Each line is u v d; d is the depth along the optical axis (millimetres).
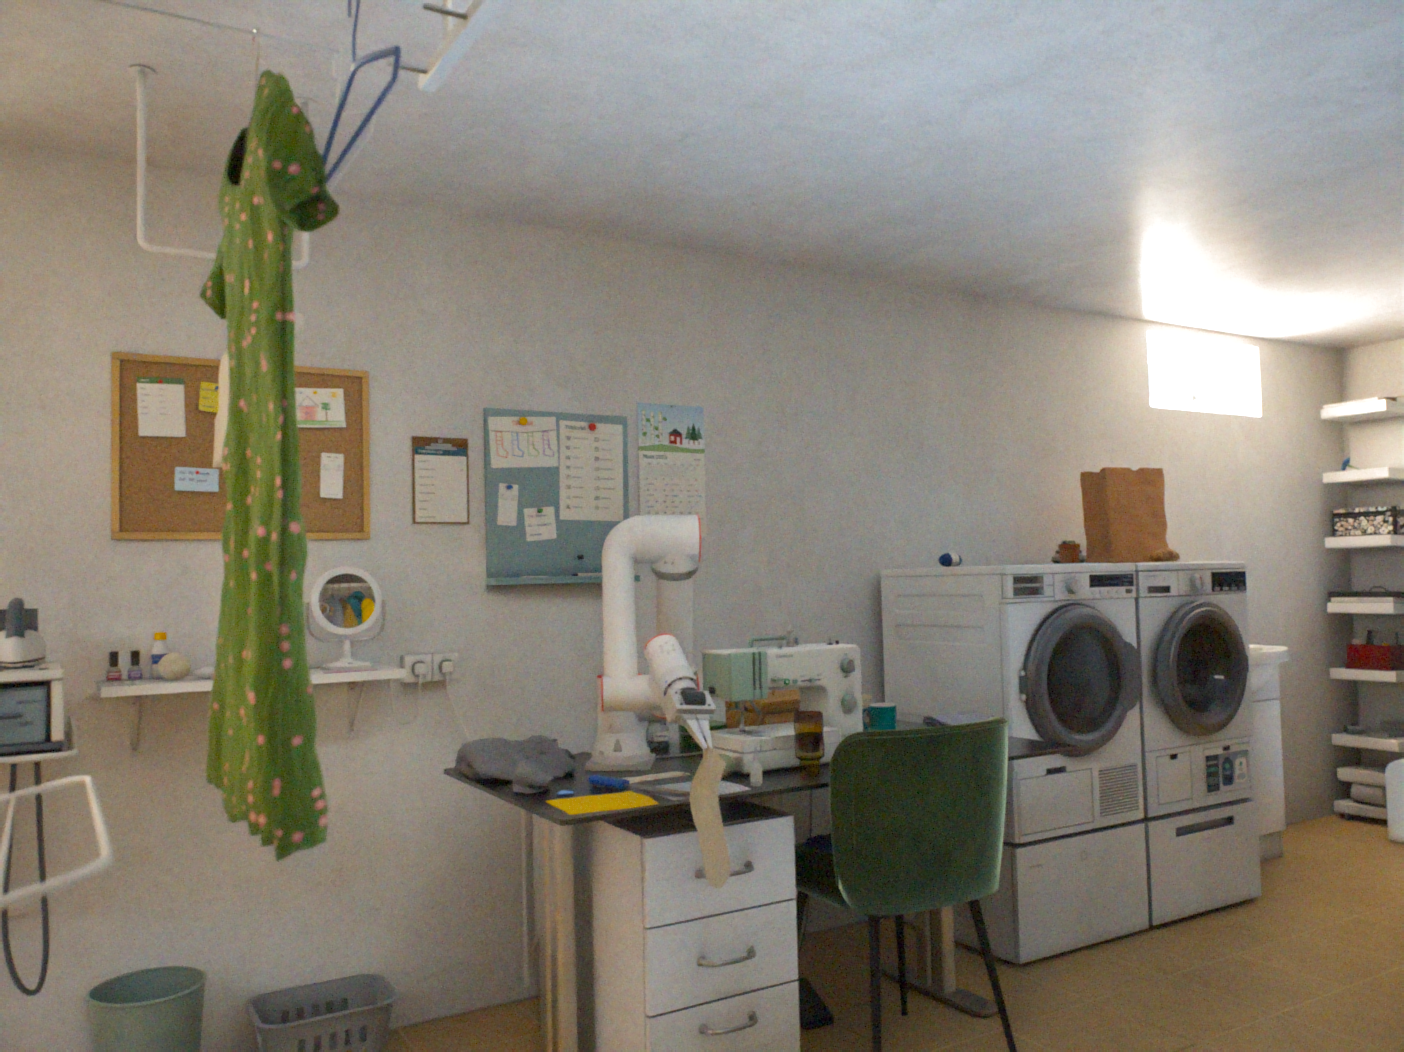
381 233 3054
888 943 3552
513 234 3255
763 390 3686
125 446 2690
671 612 2700
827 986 3190
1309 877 4188
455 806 3074
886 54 2265
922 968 3143
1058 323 4446
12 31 2088
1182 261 3839
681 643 2728
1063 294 4255
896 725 3144
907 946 3517
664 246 3517
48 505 2611
